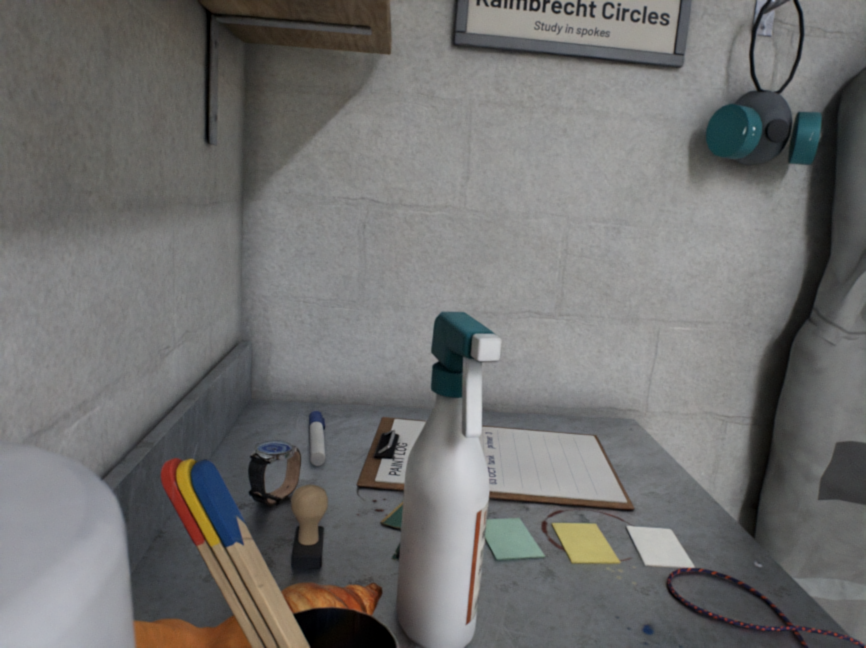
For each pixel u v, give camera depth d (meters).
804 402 0.952
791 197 0.976
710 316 1.009
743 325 1.016
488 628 0.500
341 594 0.474
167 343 0.646
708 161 0.957
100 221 0.481
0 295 0.360
